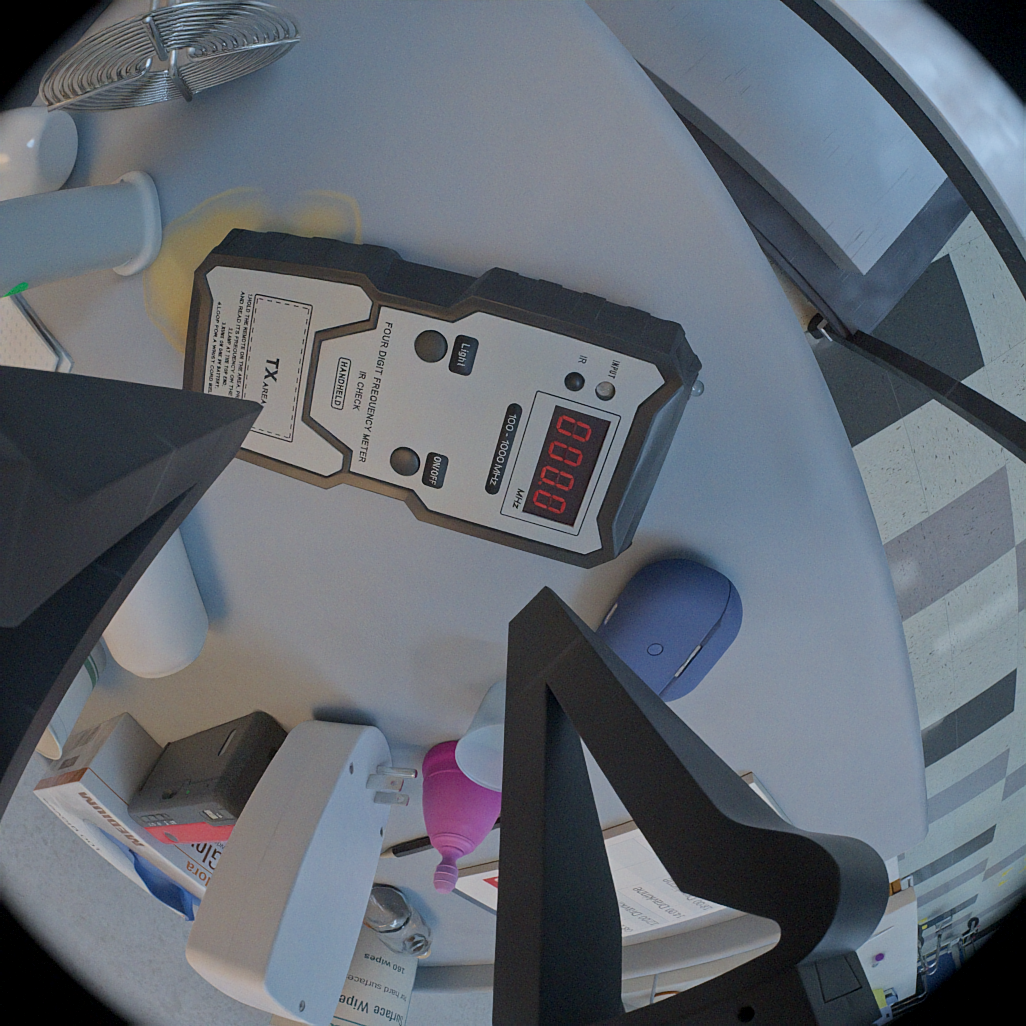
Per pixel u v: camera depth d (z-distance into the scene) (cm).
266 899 15.2
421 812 29.4
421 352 15.1
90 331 19.0
